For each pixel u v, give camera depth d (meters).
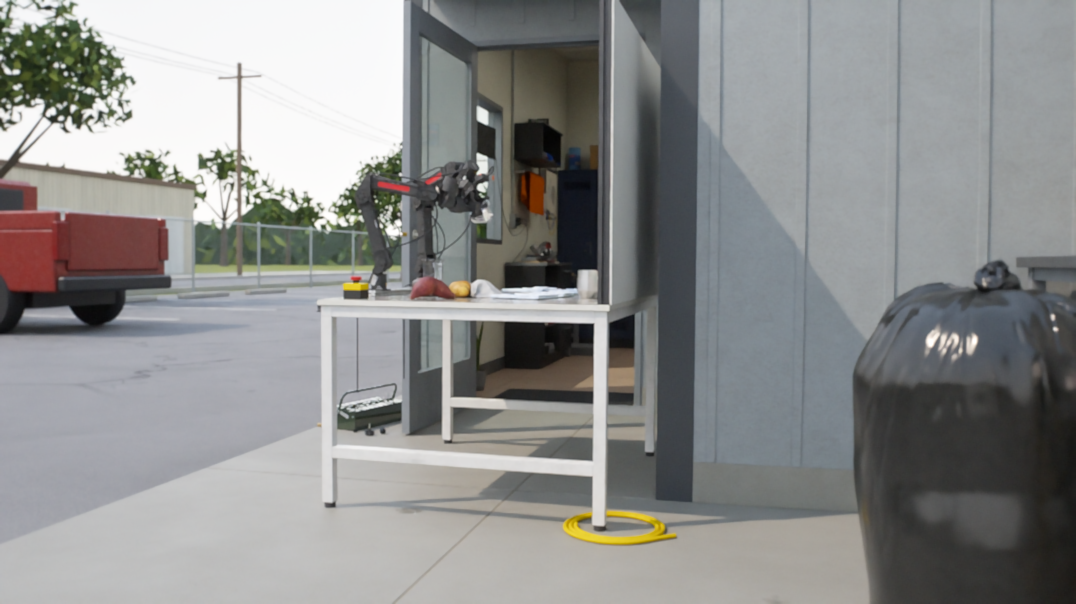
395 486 3.486
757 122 3.181
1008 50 2.977
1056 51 2.942
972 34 3.002
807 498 3.183
